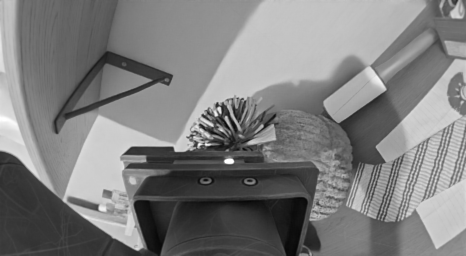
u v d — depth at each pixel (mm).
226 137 250
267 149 260
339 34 307
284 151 254
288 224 114
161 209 101
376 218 245
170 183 89
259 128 239
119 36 259
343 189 296
